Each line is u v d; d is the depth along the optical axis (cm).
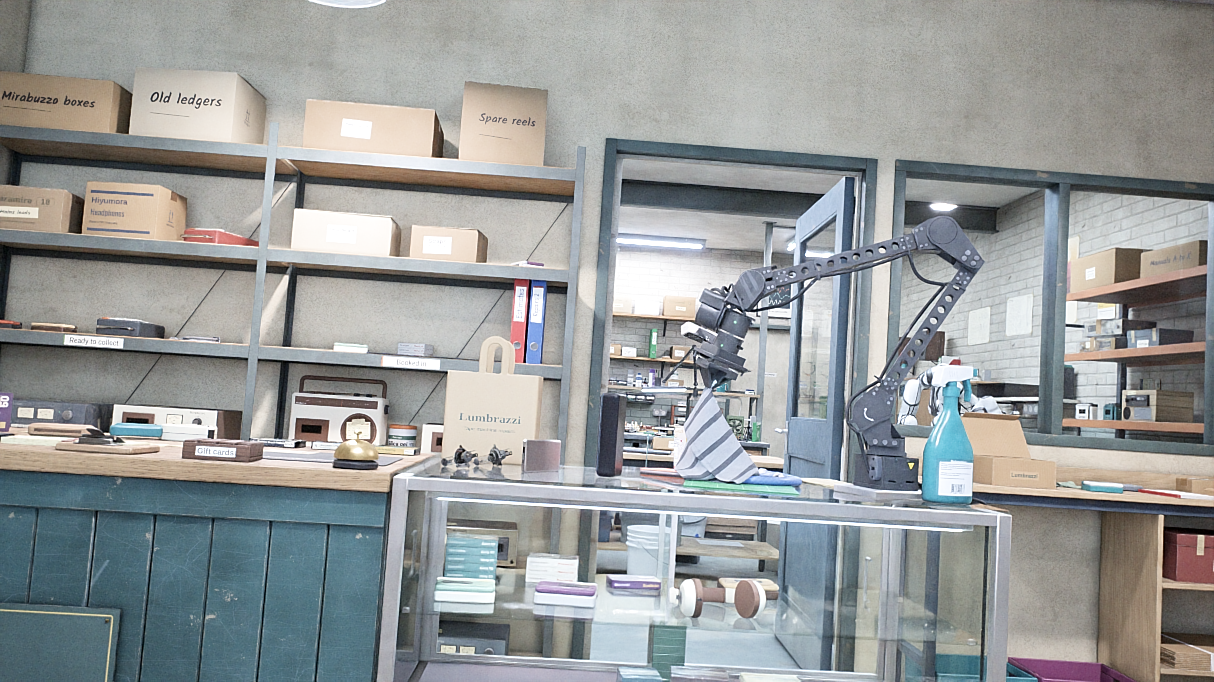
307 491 175.4
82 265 372.2
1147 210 589.8
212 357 371.5
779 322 1083.0
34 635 171.2
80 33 378.2
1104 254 551.6
